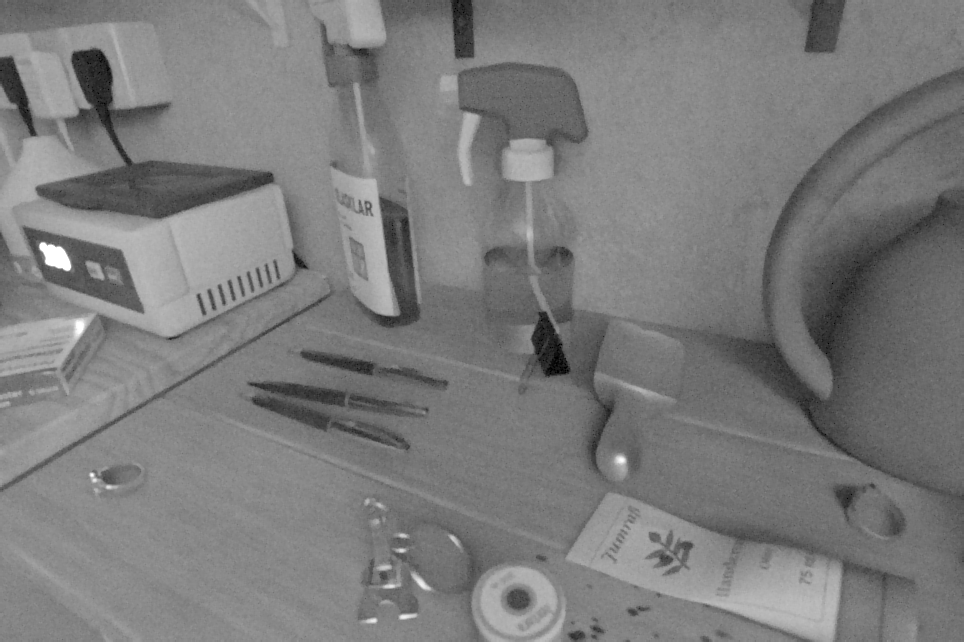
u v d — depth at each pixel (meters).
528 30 0.392
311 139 0.528
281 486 0.292
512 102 0.336
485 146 0.447
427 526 0.244
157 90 0.576
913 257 0.253
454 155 0.464
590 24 0.371
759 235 0.380
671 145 0.381
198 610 0.229
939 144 0.312
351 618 0.224
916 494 0.268
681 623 0.216
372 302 0.434
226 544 0.259
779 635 0.209
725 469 0.290
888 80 0.311
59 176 0.531
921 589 0.222
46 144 0.535
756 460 0.295
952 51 0.292
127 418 0.352
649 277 0.430
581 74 0.388
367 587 0.226
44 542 0.263
